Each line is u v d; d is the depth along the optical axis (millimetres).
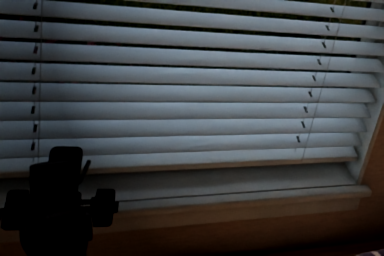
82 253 648
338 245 1374
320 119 1269
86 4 945
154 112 1065
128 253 1173
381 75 1255
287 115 1180
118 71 1009
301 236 1355
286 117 1174
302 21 1124
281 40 1113
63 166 730
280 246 1344
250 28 1040
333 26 1142
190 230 1208
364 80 1232
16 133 976
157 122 1103
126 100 1013
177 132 1097
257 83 1107
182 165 1132
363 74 1256
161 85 1078
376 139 1288
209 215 1189
